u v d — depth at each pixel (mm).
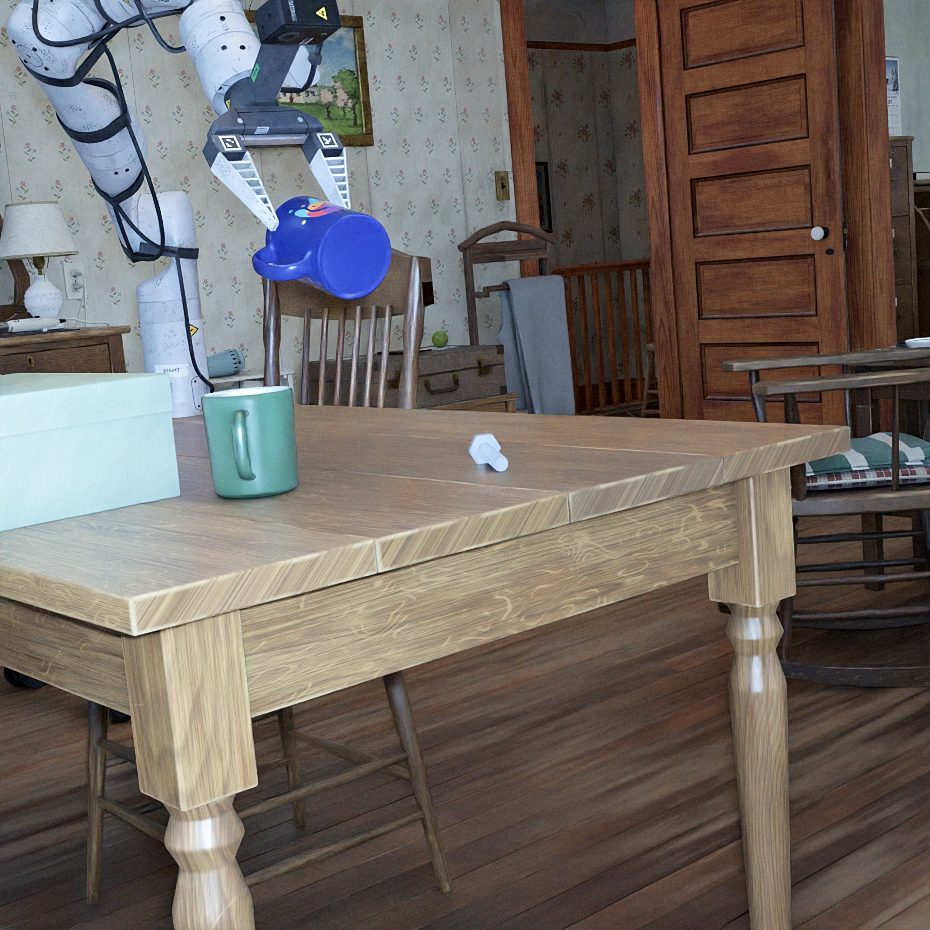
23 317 4299
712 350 6270
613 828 2351
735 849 2231
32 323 3921
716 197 6118
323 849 2028
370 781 2659
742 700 1452
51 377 1404
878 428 3680
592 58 9606
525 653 3424
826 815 2331
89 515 1262
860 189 5761
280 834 2443
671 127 6233
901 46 7422
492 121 5603
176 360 2094
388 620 1135
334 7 1344
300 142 1440
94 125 1831
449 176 5475
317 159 1429
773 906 1482
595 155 9674
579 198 9596
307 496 1266
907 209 6328
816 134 5687
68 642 1148
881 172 5795
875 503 2874
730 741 2710
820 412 5880
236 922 1034
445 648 1176
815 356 3318
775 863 1475
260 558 1005
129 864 2370
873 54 5715
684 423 1551
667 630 3522
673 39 6150
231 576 963
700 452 1330
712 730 2779
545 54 9321
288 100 4961
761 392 2801
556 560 1255
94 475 1271
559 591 1259
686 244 6272
